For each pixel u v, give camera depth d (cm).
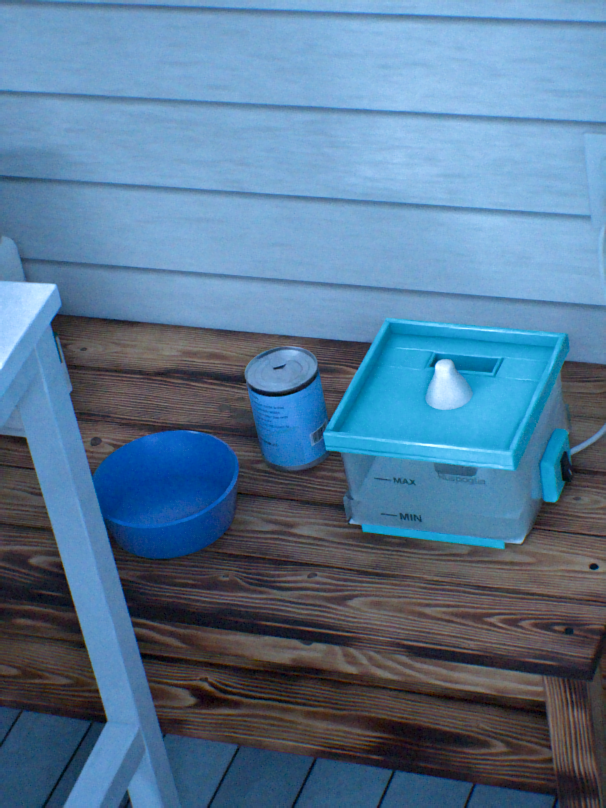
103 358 271.6
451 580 232.3
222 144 256.8
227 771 254.2
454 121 244.2
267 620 231.8
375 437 231.3
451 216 251.9
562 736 228.9
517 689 227.8
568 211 246.2
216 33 247.9
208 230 265.1
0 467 258.2
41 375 205.3
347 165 252.6
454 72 240.5
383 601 231.4
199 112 255.2
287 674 254.8
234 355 268.0
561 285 252.4
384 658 231.7
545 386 234.1
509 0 233.0
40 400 207.2
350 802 247.8
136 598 237.5
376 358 243.6
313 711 249.6
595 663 221.2
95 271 275.0
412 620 228.5
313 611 231.8
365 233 257.4
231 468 244.0
